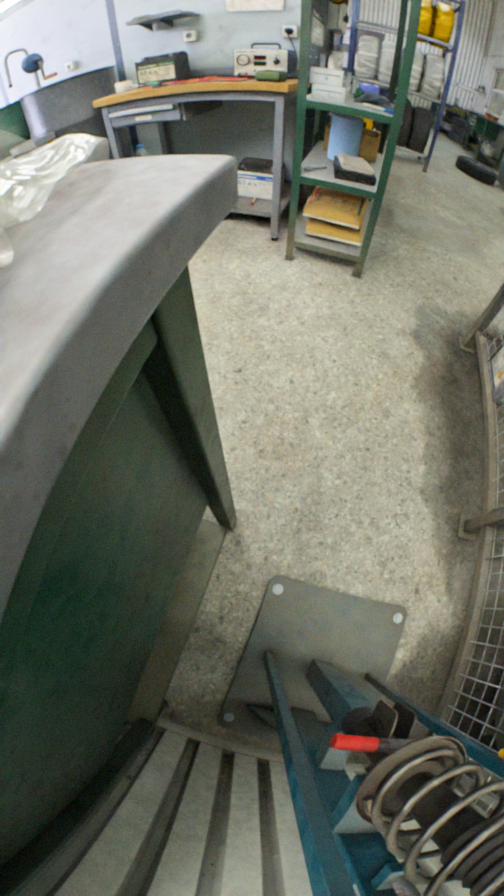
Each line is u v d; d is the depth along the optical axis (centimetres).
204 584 69.3
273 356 117.5
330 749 37.0
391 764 19.5
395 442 101.4
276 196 127.0
